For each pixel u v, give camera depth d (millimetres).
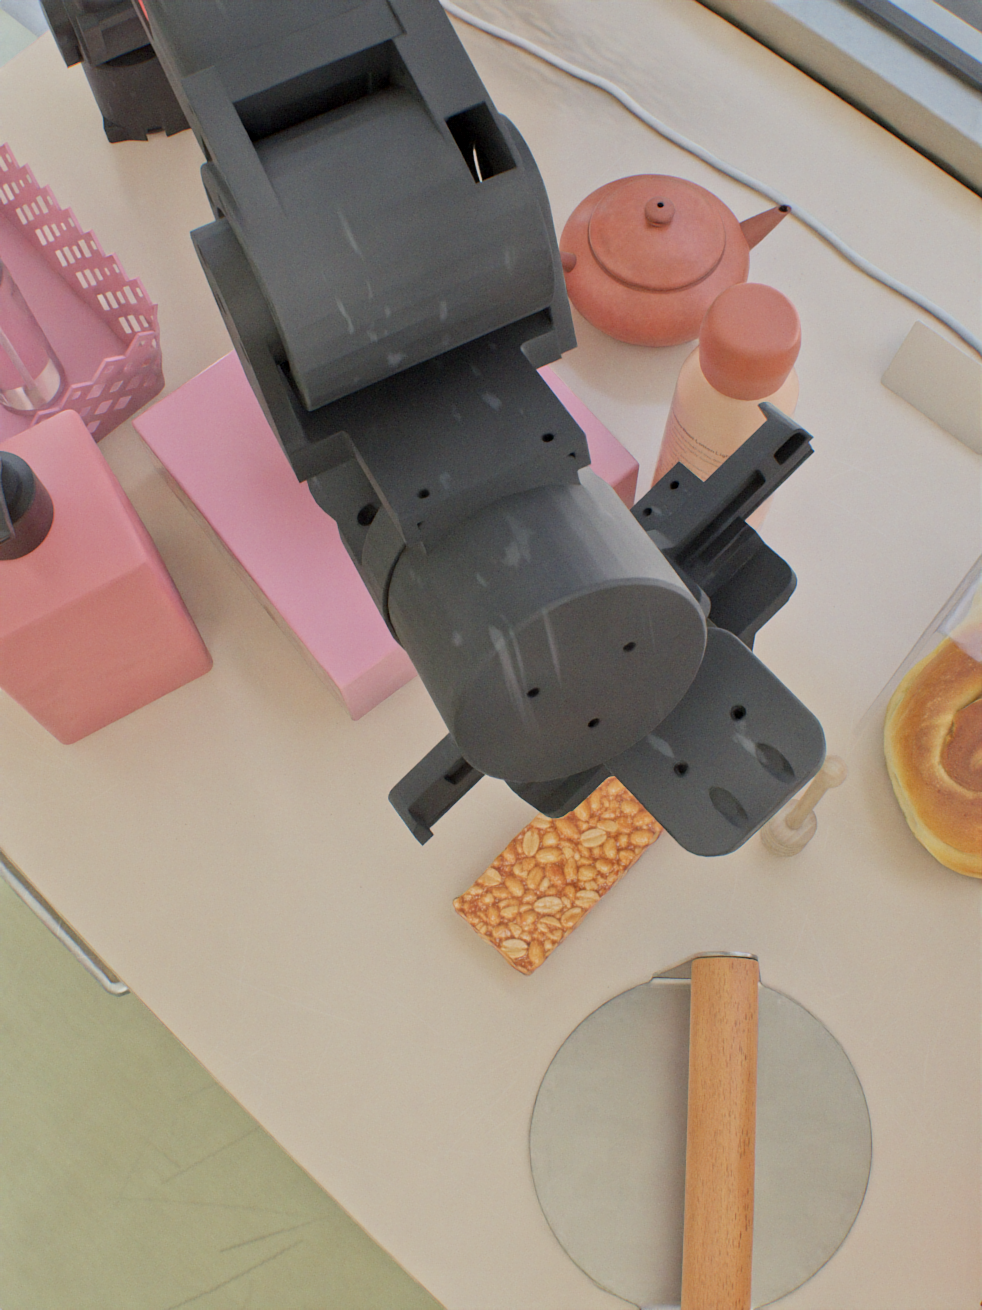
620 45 767
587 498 328
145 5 317
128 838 634
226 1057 601
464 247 304
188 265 729
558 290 339
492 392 335
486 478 318
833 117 747
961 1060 589
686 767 373
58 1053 1188
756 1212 571
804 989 602
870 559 664
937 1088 586
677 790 371
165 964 615
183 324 718
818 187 732
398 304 306
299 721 648
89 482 549
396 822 632
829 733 638
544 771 343
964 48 724
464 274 307
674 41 767
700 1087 520
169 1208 1144
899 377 685
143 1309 1118
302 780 639
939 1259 563
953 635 610
